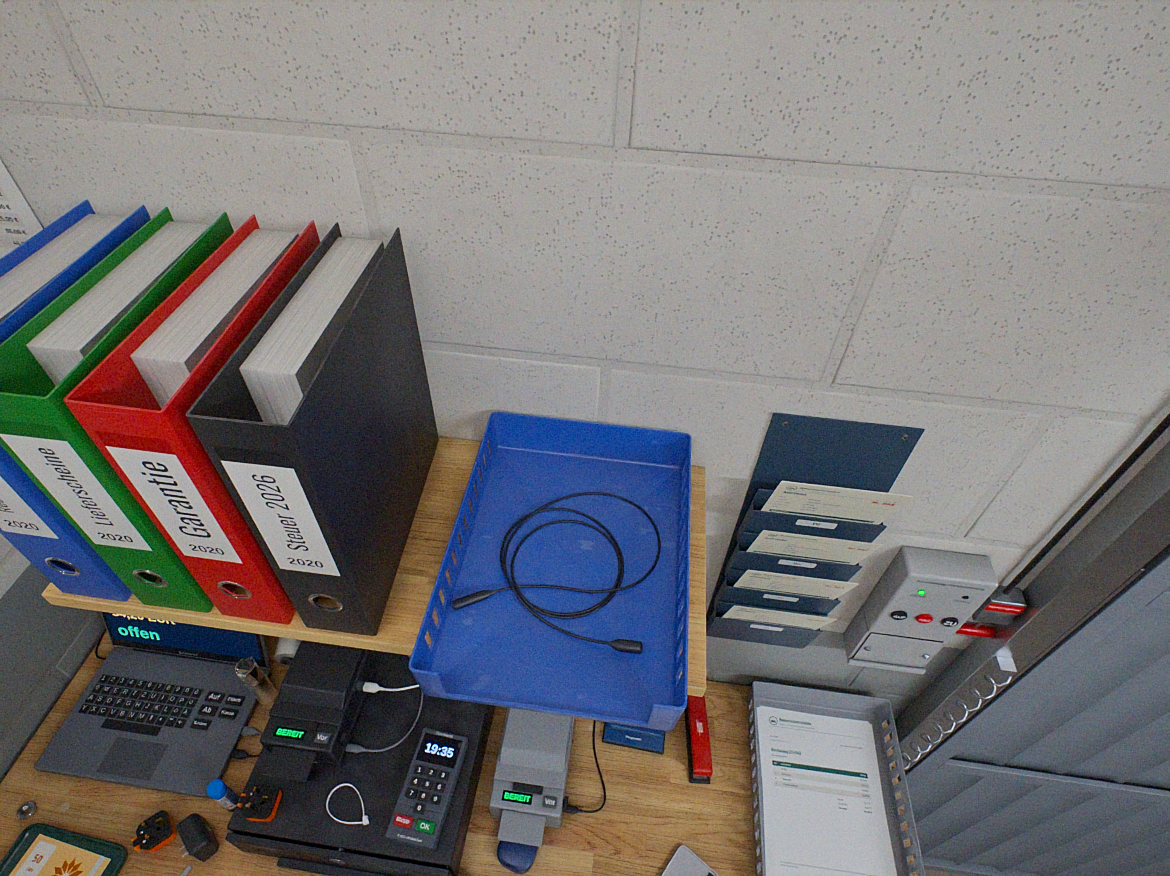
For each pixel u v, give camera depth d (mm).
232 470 508
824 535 882
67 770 1155
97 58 595
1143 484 765
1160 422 724
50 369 556
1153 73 495
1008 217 585
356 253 649
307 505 529
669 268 668
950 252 616
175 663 1295
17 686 1186
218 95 604
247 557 604
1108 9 471
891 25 496
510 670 662
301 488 513
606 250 664
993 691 1057
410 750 1114
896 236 612
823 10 495
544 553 761
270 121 617
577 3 513
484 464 815
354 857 1011
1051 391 712
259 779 1078
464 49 548
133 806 1134
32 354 546
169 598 689
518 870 1060
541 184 623
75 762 1164
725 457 854
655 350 745
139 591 686
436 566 750
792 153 571
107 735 1197
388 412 673
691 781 1174
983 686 1096
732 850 1107
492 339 766
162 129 636
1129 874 1748
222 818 1124
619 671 664
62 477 549
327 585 622
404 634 691
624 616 707
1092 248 595
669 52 528
